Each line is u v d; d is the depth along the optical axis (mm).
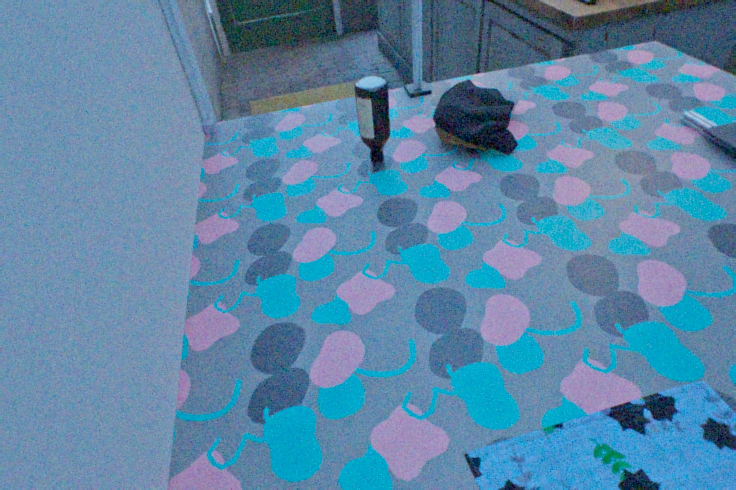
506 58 1900
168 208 731
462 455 510
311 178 951
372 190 898
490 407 548
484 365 590
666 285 655
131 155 619
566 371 572
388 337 638
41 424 333
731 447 488
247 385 603
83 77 523
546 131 997
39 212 384
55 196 413
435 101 1155
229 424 565
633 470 480
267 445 541
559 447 504
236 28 4091
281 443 541
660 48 1256
